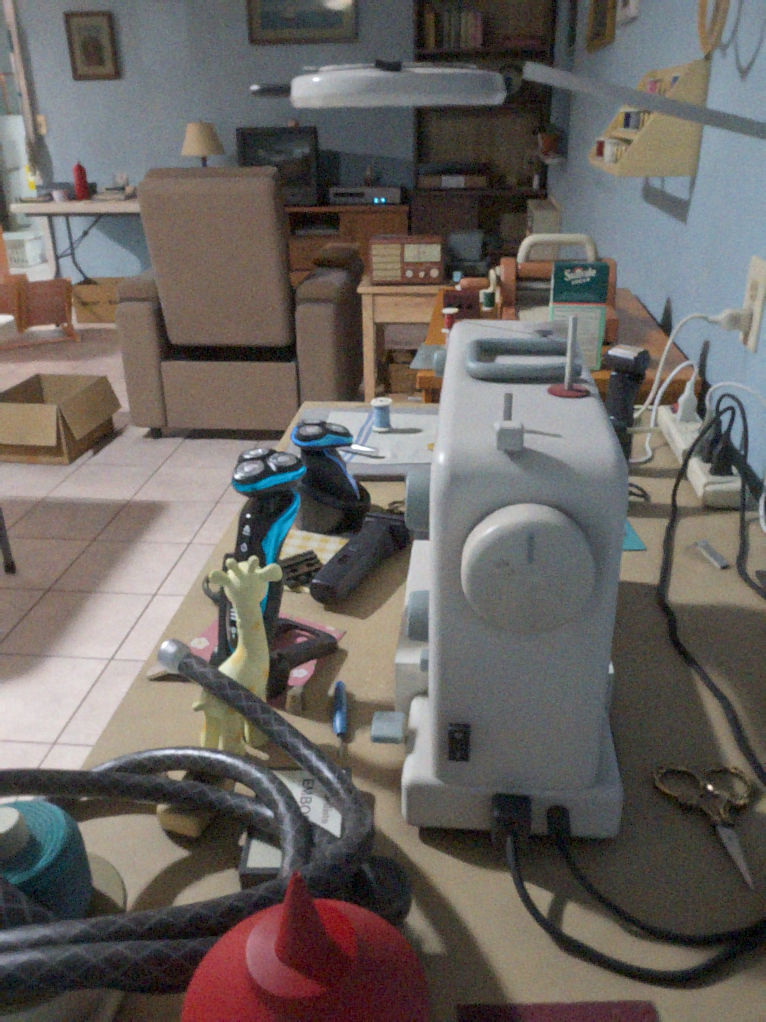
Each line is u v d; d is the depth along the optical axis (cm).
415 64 65.9
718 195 141.9
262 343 330.3
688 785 61.9
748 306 122.8
